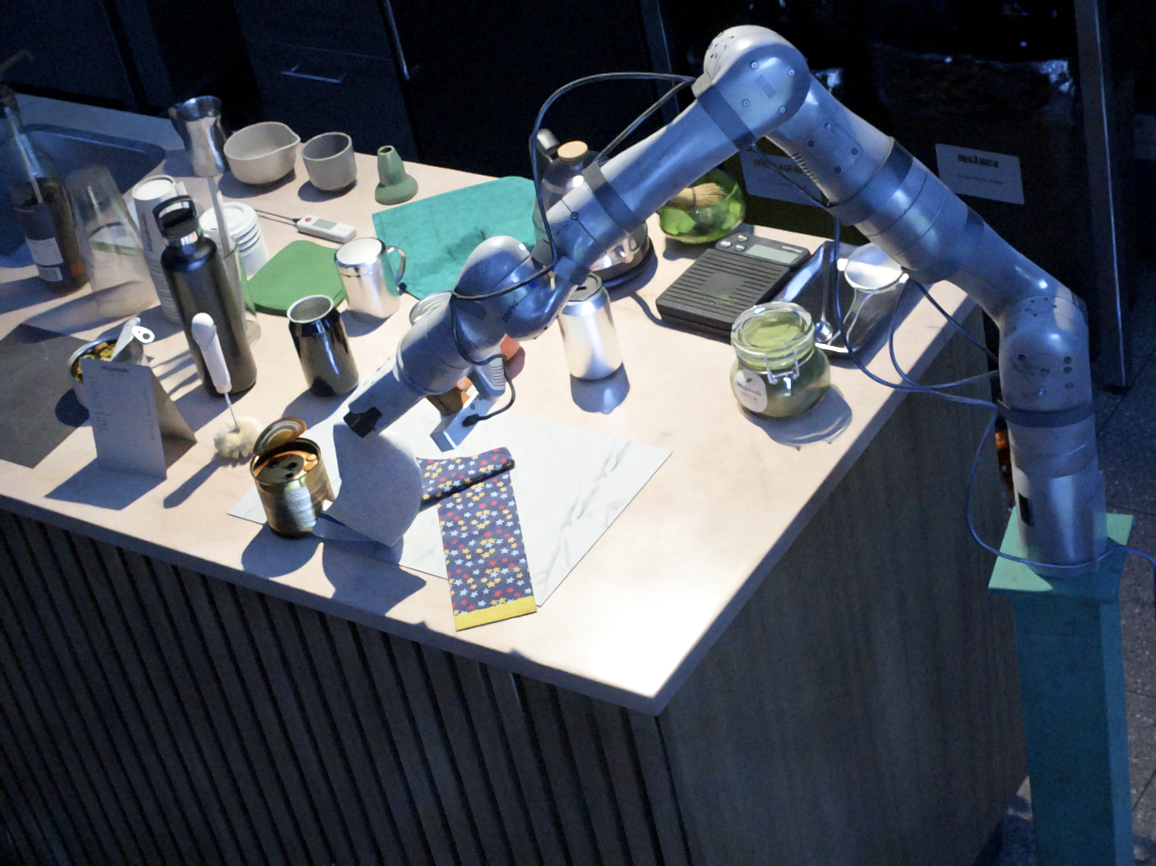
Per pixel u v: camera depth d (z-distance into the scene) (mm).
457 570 2696
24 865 3877
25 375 3187
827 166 2415
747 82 2317
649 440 2823
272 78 5063
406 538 2761
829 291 2990
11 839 3731
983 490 3129
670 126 2337
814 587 2770
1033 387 2487
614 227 2360
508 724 2728
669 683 2504
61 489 2968
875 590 2911
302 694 2942
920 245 2417
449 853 2982
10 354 3236
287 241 3329
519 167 4799
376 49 4834
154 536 2857
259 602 2869
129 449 2951
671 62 4417
